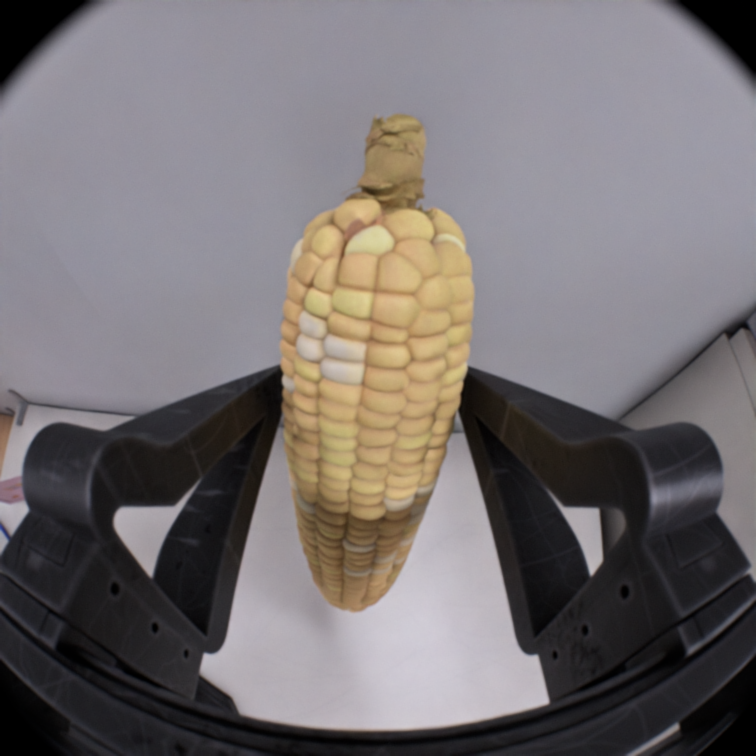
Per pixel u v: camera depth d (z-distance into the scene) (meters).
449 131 0.088
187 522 0.066
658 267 0.126
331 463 0.079
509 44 0.055
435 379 0.071
